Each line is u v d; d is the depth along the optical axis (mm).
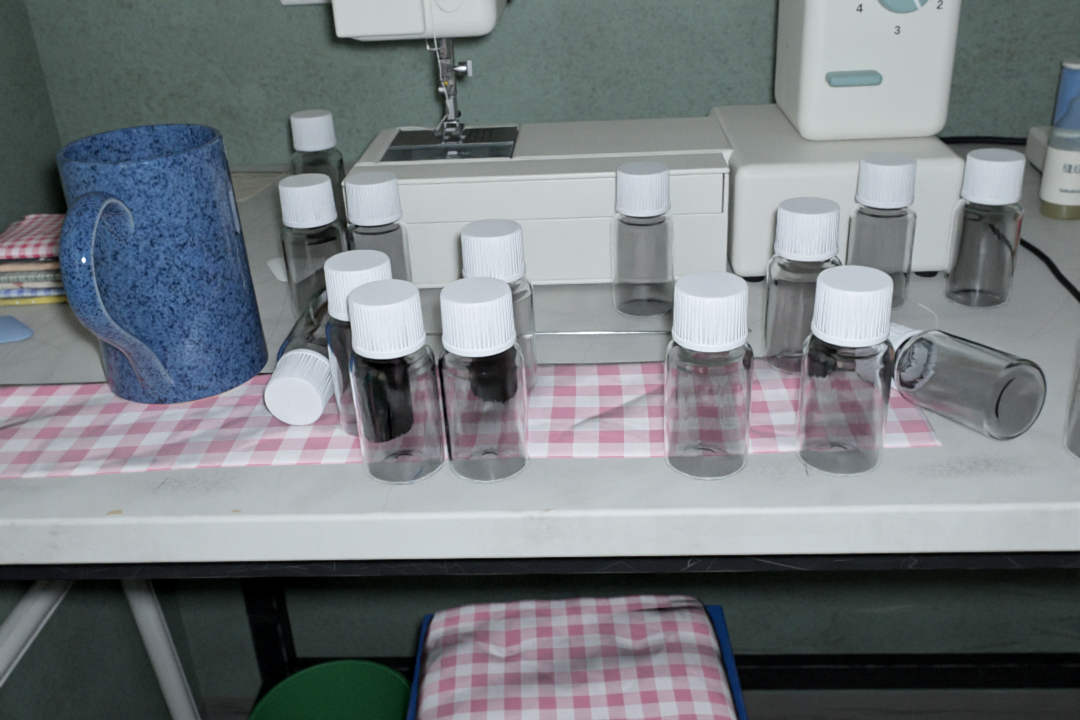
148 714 1159
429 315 646
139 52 959
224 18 942
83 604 1022
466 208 648
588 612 810
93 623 1040
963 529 441
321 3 900
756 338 593
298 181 612
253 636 1182
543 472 476
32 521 462
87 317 475
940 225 640
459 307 432
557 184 638
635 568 500
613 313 635
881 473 461
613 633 788
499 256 508
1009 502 437
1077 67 800
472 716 717
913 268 654
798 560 493
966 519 439
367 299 440
